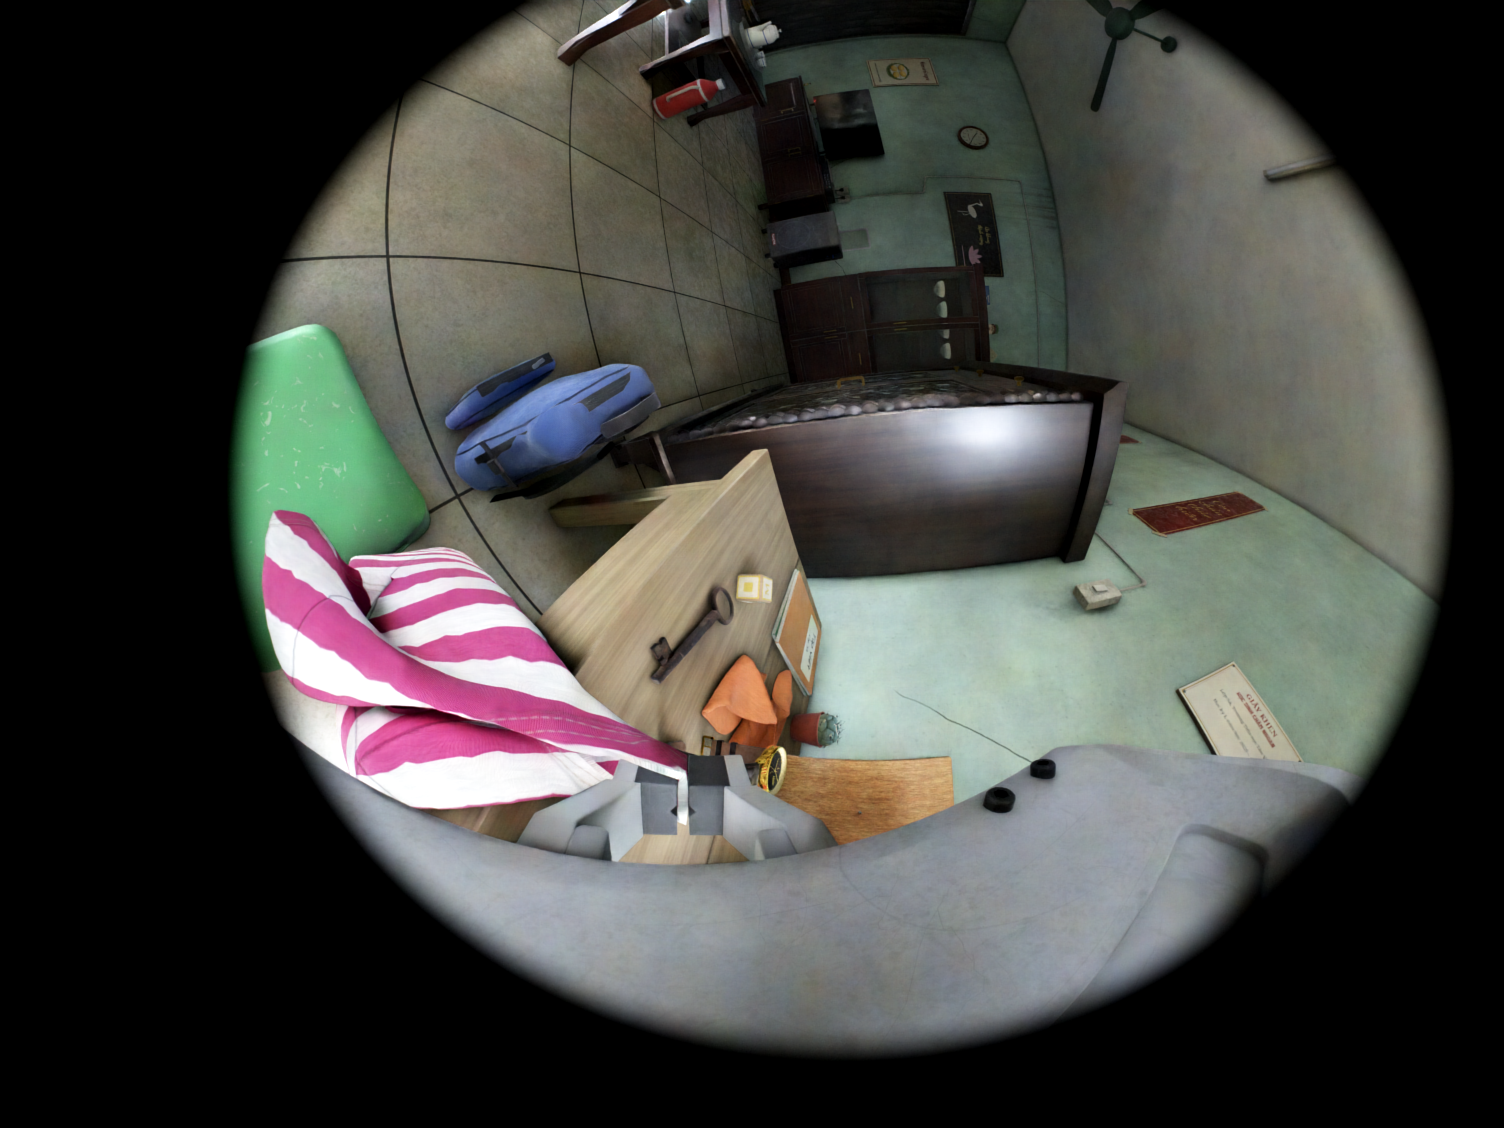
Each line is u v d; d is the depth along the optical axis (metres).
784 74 1.151
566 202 0.383
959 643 0.600
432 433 0.242
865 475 0.687
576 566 0.556
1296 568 0.341
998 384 0.831
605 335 0.654
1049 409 0.567
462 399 0.230
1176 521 0.758
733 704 0.246
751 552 0.384
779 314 2.348
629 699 0.146
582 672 0.120
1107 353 1.946
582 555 0.580
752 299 1.783
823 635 0.684
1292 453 0.547
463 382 0.290
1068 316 2.333
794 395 1.153
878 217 2.104
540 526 0.474
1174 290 1.043
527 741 0.052
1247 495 0.732
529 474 0.305
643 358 0.828
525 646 0.066
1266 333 0.542
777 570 0.468
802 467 0.689
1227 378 0.881
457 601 0.072
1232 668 0.272
